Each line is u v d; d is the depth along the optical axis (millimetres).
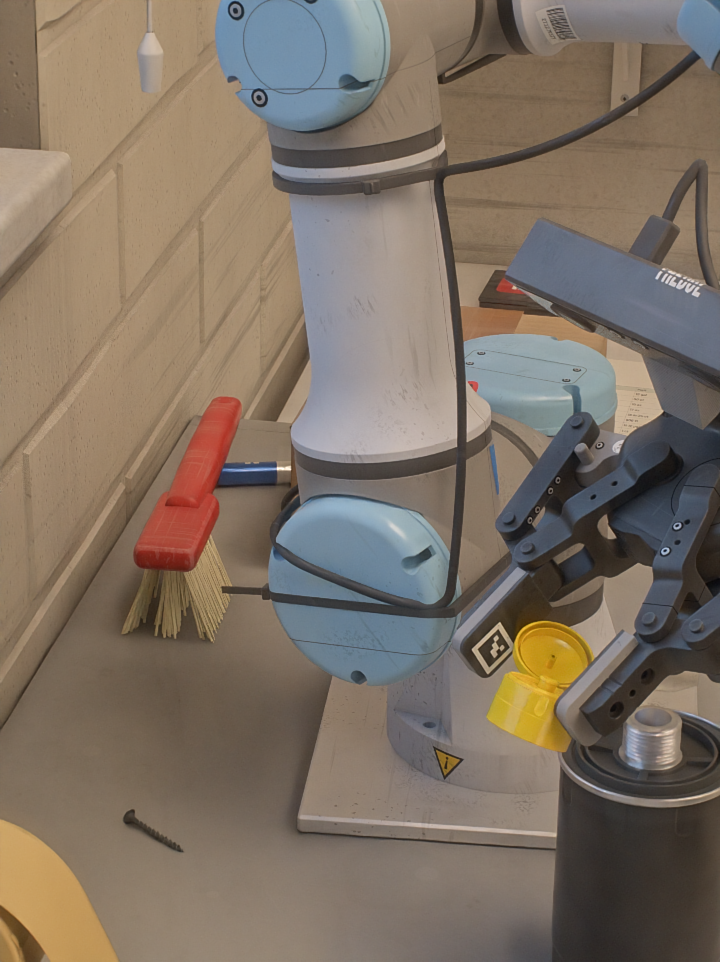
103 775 1250
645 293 823
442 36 1040
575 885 1043
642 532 870
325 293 1053
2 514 1272
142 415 1552
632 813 1011
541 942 1121
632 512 878
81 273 1381
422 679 1238
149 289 1548
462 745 1217
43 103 1287
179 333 1634
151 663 1360
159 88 1237
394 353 1055
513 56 2149
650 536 867
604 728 837
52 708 1312
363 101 1006
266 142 1867
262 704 1320
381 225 1036
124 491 1521
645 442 898
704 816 1016
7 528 1283
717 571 860
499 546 1102
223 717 1306
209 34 1647
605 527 1213
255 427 1668
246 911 1141
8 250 1192
